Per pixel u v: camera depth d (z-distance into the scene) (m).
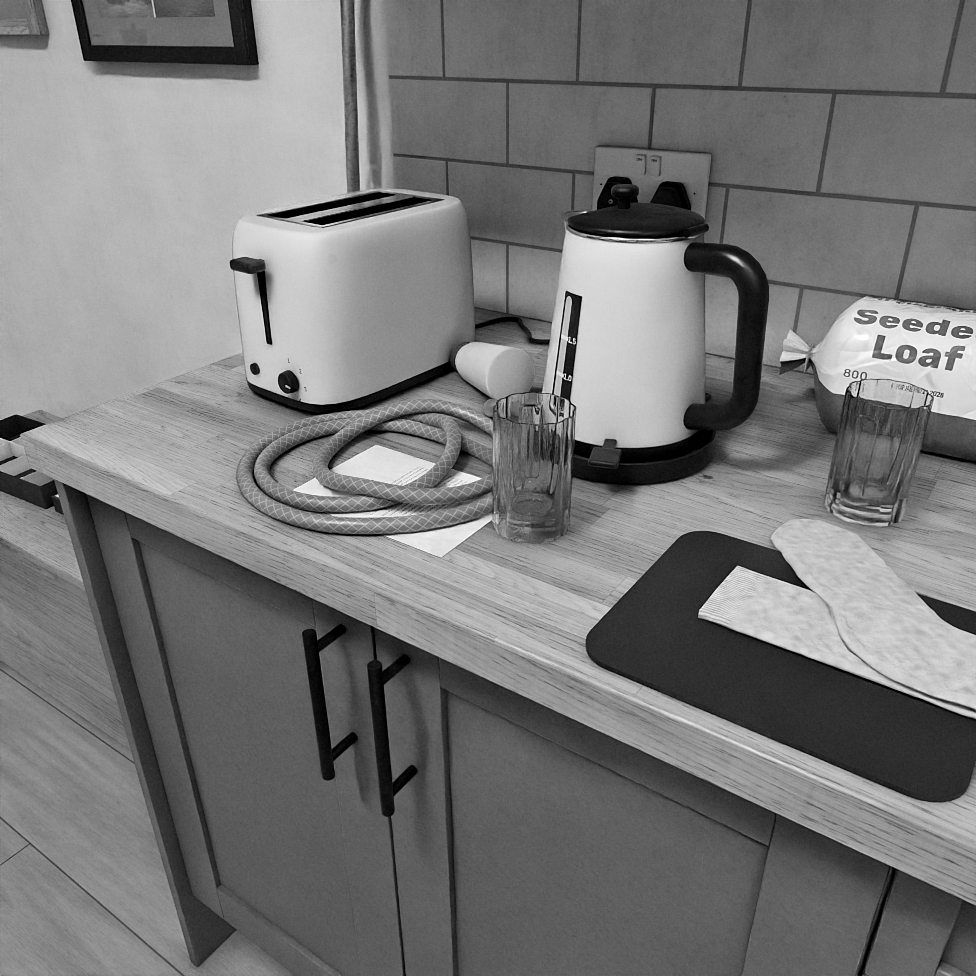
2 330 2.157
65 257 1.857
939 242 0.883
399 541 0.703
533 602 0.629
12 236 1.948
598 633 0.589
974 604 0.620
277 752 0.954
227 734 1.009
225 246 1.541
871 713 0.519
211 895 1.233
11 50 1.673
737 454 0.834
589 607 0.623
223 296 1.600
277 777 0.978
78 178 1.714
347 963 1.073
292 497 0.745
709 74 0.946
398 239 0.903
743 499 0.757
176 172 1.537
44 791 1.651
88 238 1.778
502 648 0.592
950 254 0.881
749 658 0.564
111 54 1.475
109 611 1.025
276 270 0.866
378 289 0.899
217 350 1.677
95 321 1.890
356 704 0.804
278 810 1.011
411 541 0.702
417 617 0.633
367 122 1.251
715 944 0.660
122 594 1.002
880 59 0.849
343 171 1.314
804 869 0.567
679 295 0.731
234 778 1.047
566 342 0.770
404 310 0.937
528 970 0.832
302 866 1.035
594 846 0.697
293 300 0.867
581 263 0.736
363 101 1.240
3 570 1.680
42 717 1.827
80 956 1.359
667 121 0.992
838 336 0.827
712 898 0.641
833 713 0.519
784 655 0.567
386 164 1.261
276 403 0.959
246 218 0.905
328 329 0.876
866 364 0.811
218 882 1.211
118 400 0.972
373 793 0.852
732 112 0.948
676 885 0.659
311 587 0.697
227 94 1.389
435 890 0.858
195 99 1.436
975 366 0.766
